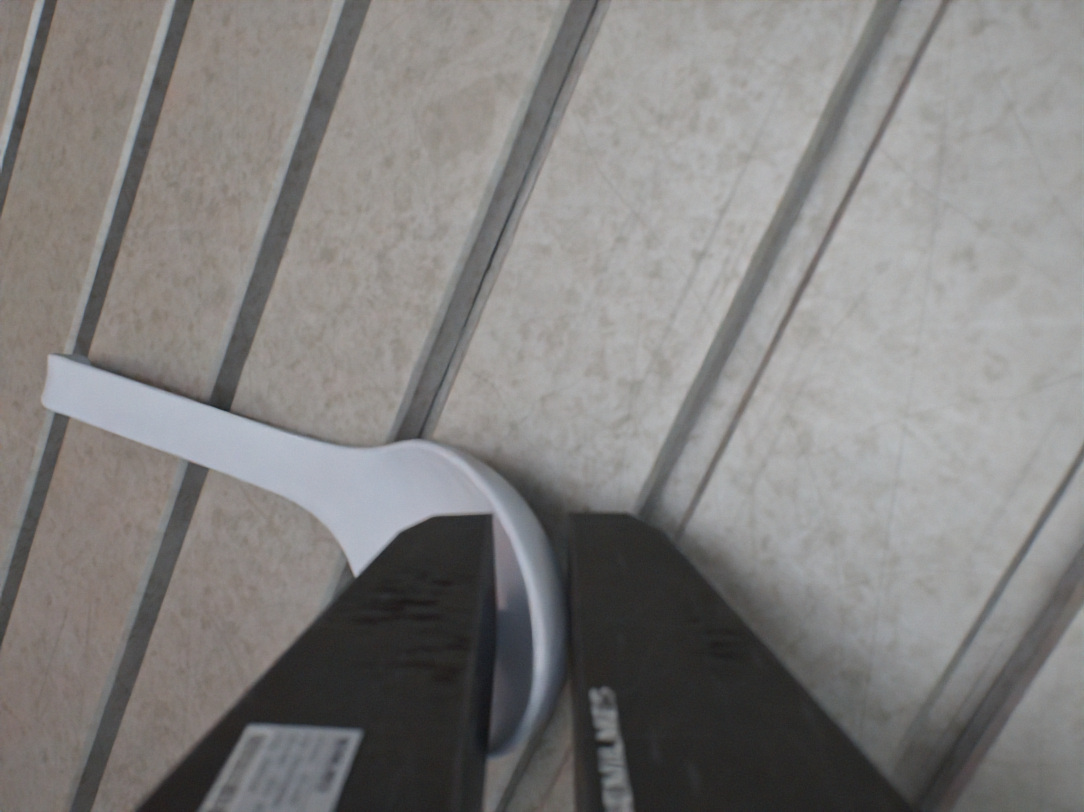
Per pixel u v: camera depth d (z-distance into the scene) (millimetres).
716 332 139
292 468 177
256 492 191
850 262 129
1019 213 118
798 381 133
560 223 153
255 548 191
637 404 146
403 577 110
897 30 136
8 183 244
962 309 121
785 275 145
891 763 127
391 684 90
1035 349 117
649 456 145
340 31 181
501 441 159
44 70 227
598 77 149
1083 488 124
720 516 139
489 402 160
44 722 231
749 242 136
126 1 211
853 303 128
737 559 138
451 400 165
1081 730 115
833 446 130
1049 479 116
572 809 153
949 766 130
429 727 84
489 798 161
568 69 164
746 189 136
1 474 240
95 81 217
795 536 133
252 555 191
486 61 160
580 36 161
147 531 209
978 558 121
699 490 141
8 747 240
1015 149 118
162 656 207
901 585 126
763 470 135
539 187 154
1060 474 116
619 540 117
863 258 128
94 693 220
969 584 121
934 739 134
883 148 126
